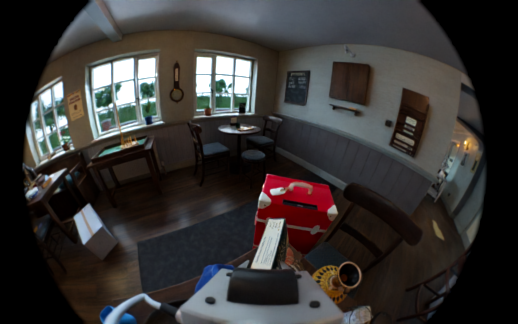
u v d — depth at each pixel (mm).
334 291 164
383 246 916
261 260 160
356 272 155
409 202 973
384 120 1155
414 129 811
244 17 1008
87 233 462
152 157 1594
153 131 1640
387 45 667
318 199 664
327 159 2102
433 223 846
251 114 2522
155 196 1491
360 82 1201
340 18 662
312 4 596
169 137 1850
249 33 1467
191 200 1547
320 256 584
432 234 691
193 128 1403
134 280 538
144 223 1086
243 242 1127
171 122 1769
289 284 55
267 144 2282
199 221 1285
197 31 1250
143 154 1211
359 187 531
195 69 1704
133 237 892
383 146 1254
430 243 595
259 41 1766
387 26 387
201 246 1028
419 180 837
